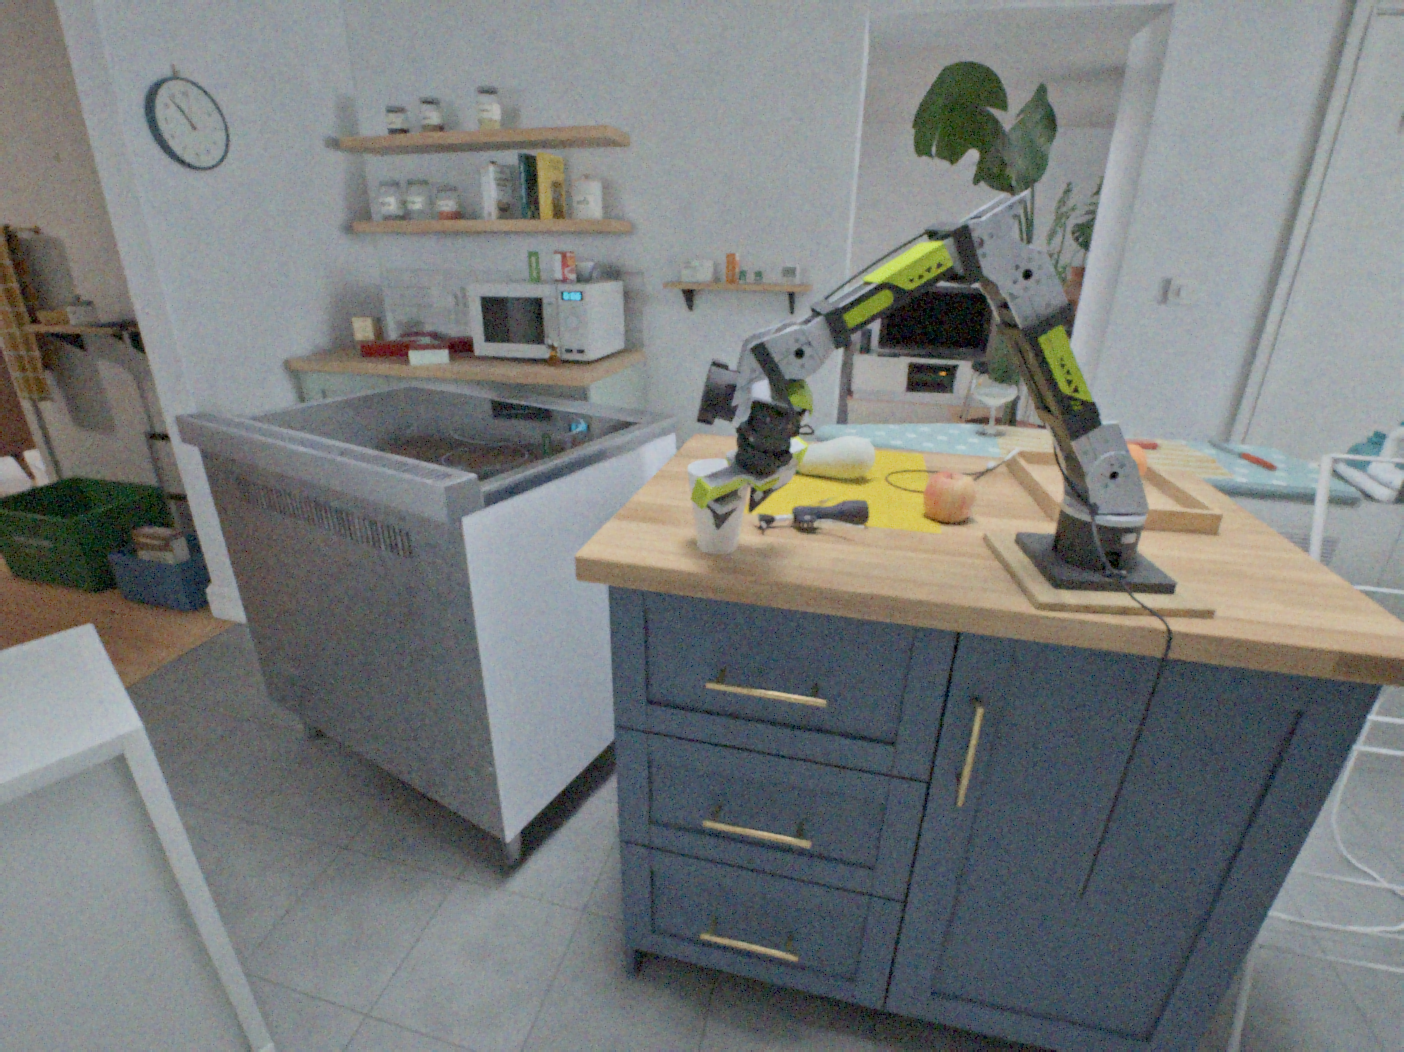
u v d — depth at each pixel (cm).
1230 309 214.9
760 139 231.4
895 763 89.9
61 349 269.6
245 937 129.3
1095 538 74.5
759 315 253.6
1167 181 206.7
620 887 142.2
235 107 212.1
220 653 221.7
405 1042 112.5
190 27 194.3
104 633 231.6
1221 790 80.4
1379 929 131.1
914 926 100.0
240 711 194.0
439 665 126.4
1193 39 192.1
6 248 245.7
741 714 94.1
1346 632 71.2
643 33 228.0
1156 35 202.3
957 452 146.3
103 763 75.8
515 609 123.7
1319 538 95.0
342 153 258.2
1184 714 78.0
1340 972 123.6
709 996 121.0
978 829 91.4
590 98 240.0
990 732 84.6
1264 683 73.6
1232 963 88.4
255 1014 96.7
